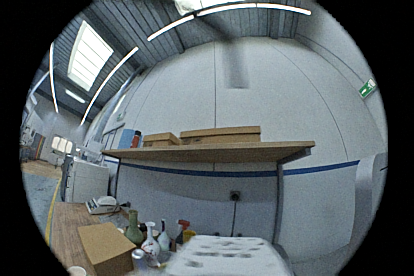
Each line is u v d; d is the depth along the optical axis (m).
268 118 0.620
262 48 1.001
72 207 0.298
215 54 1.250
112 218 0.518
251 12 0.745
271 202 0.446
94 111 4.241
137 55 1.878
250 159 0.480
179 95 1.035
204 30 1.411
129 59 1.841
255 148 0.299
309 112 0.506
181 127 0.841
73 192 0.422
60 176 1.444
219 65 1.054
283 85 0.662
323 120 0.438
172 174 0.714
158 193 0.697
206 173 0.638
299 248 0.243
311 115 0.494
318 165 0.388
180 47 1.682
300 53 0.734
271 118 0.612
